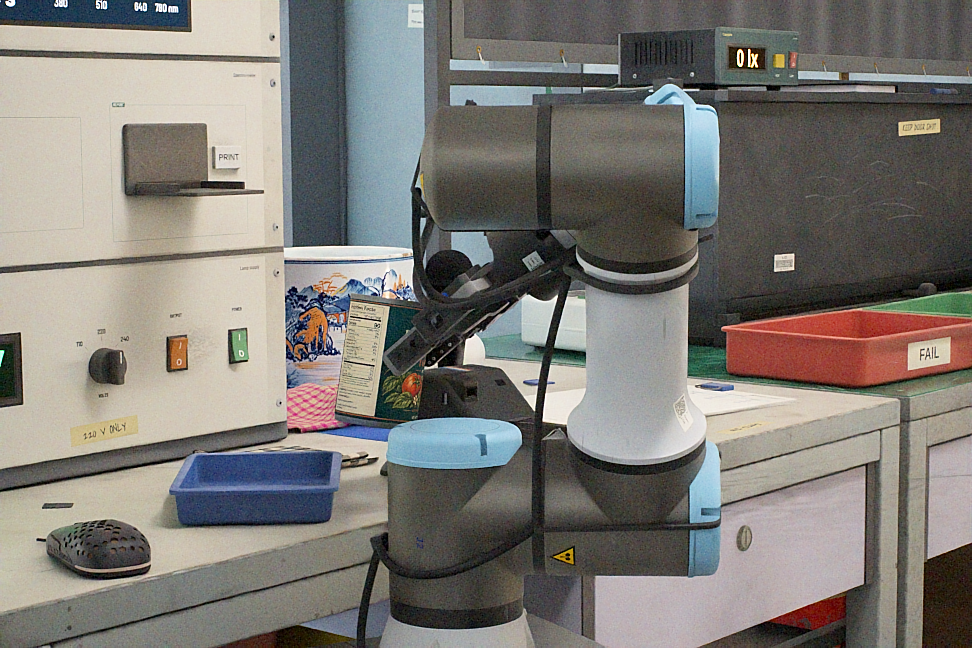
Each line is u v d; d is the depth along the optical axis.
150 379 1.605
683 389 1.192
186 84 1.615
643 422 1.181
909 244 2.822
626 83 2.602
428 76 2.434
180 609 1.239
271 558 1.299
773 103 2.509
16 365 1.499
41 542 1.321
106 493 1.497
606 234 1.124
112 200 1.562
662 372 1.170
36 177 1.503
